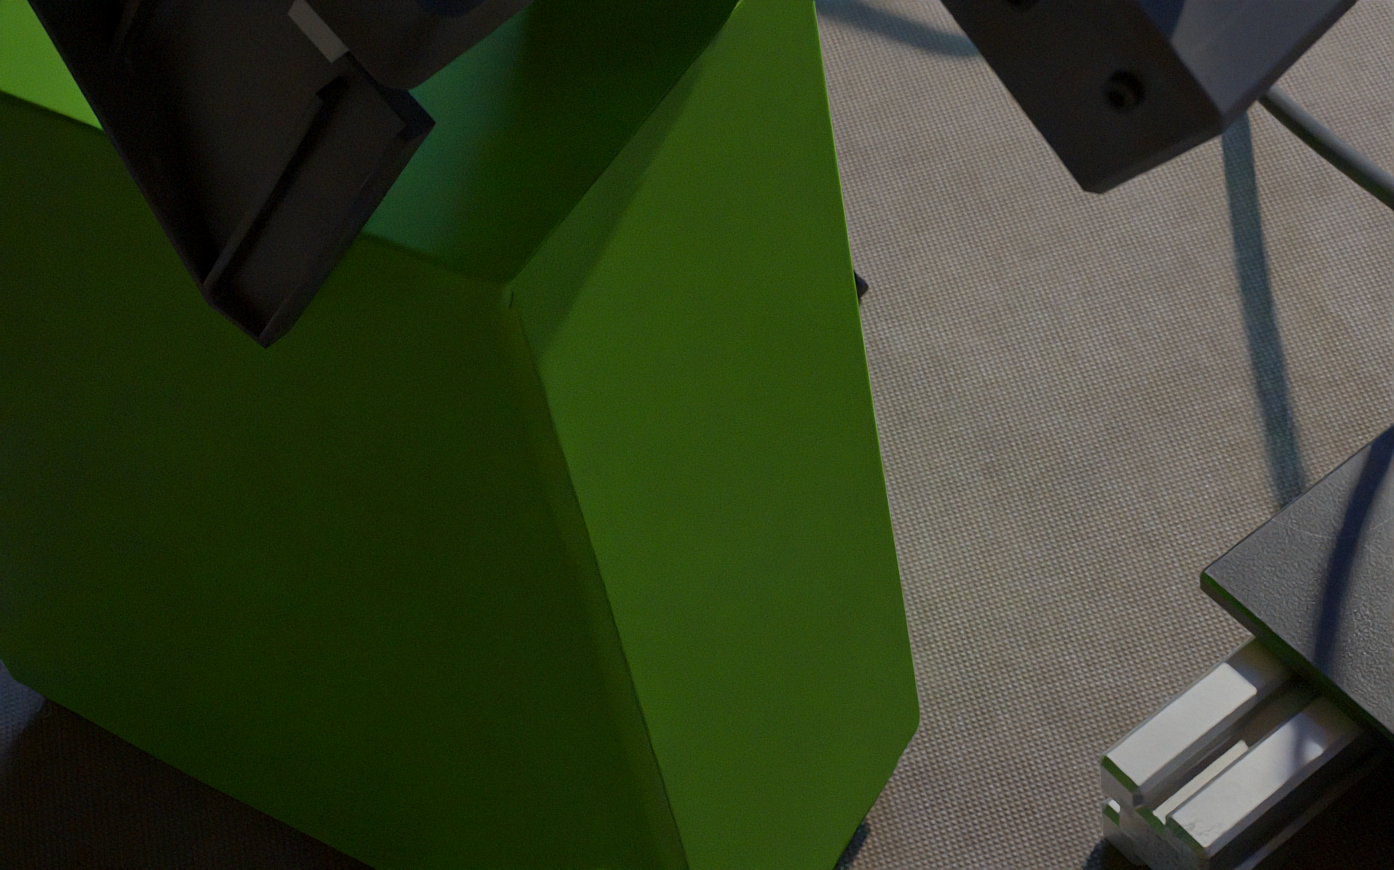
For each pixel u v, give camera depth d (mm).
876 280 617
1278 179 625
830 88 661
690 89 346
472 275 324
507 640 400
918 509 571
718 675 421
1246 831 481
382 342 349
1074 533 563
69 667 523
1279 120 617
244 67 309
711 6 351
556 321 335
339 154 307
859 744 493
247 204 332
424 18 261
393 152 294
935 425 586
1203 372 589
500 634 400
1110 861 511
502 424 348
